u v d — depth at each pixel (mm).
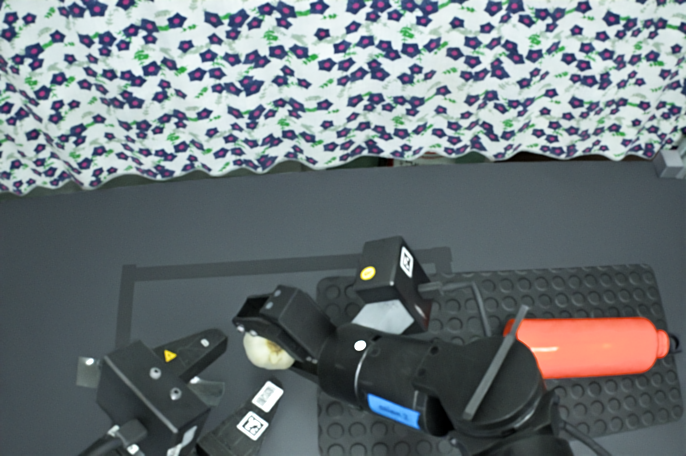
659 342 602
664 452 585
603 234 745
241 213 765
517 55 624
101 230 754
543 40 593
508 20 584
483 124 761
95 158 747
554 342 588
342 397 352
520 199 775
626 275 709
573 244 737
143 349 306
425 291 396
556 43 608
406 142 772
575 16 571
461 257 729
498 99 705
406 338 343
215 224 756
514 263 724
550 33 583
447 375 288
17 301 696
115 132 710
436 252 732
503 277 711
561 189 784
